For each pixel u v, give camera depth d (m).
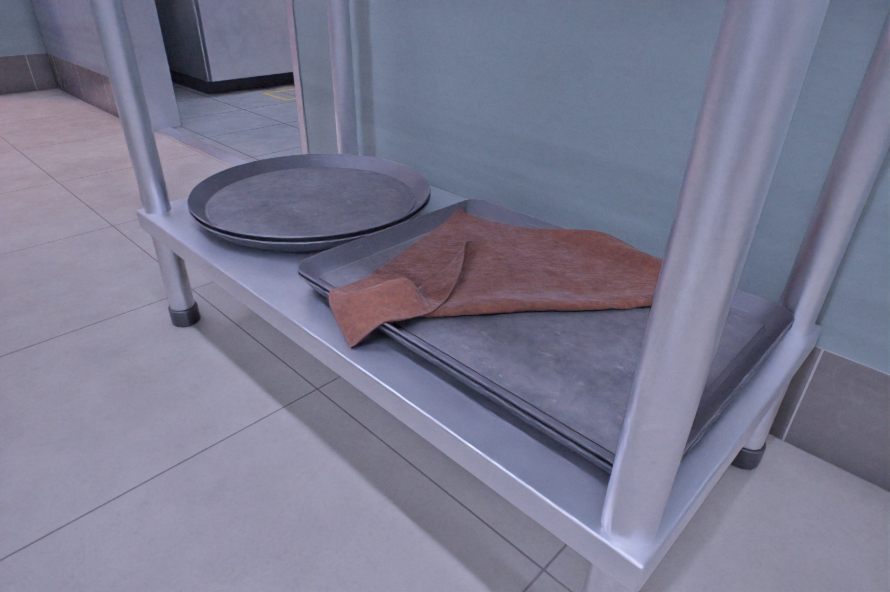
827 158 0.602
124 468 0.685
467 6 0.853
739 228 0.262
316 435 0.739
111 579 0.564
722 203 0.257
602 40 0.727
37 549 0.590
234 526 0.619
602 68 0.740
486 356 0.541
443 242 0.753
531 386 0.504
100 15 0.711
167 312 0.985
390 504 0.648
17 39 2.402
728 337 0.578
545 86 0.809
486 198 0.965
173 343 0.907
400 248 0.739
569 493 0.418
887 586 0.575
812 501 0.665
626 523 0.372
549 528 0.421
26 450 0.706
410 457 0.710
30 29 2.420
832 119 0.587
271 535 0.610
